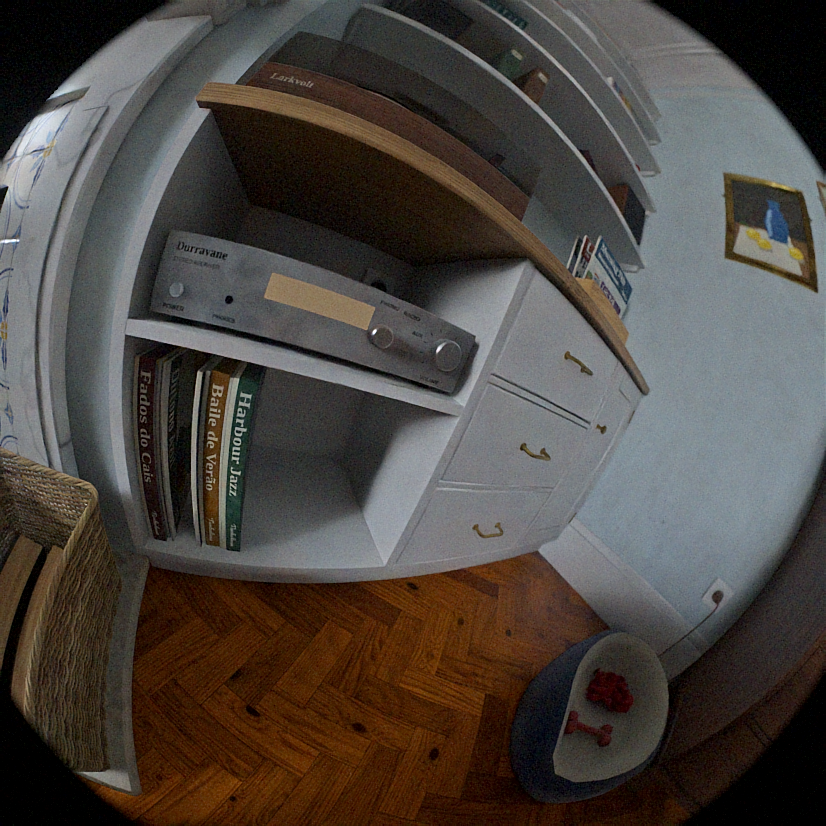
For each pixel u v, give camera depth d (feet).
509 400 1.469
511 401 1.479
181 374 0.997
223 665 0.858
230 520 1.184
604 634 1.389
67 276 0.374
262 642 1.116
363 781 0.523
